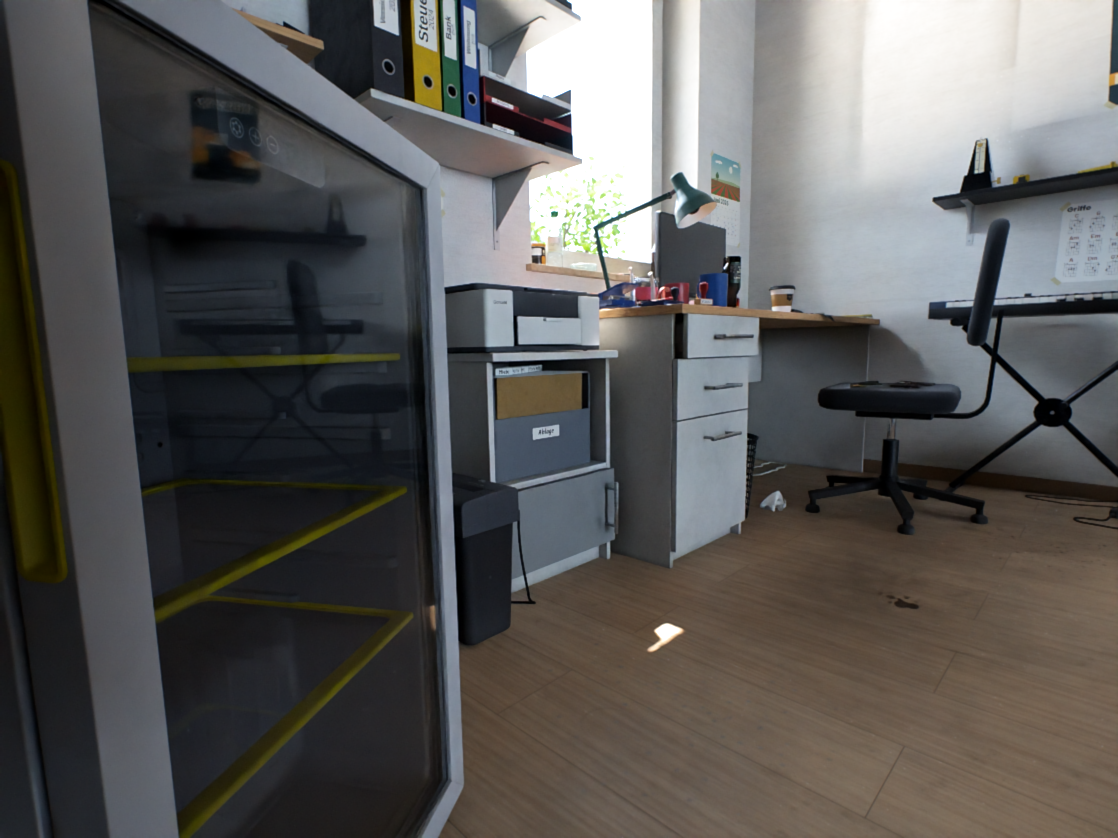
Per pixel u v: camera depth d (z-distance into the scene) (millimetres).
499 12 1652
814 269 2949
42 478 300
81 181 291
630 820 774
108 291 305
